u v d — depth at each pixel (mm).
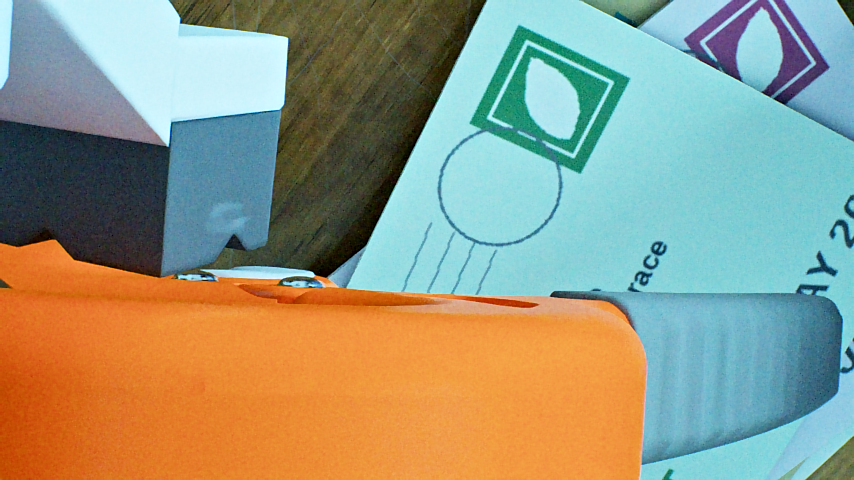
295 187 271
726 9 256
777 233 271
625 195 265
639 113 259
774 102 260
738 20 257
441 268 267
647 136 260
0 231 77
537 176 262
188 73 72
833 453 303
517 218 264
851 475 310
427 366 70
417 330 72
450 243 265
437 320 74
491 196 262
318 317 70
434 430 70
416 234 264
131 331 66
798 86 263
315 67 263
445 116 255
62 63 63
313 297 115
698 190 266
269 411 66
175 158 73
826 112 265
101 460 64
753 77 261
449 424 71
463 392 71
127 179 73
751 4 256
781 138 263
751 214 268
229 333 67
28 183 76
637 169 263
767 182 266
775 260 273
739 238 270
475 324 75
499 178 261
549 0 249
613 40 253
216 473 65
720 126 261
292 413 66
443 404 70
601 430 81
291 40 260
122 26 64
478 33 250
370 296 112
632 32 253
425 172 259
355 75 264
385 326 71
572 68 254
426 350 71
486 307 89
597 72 255
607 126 259
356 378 68
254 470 66
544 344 77
